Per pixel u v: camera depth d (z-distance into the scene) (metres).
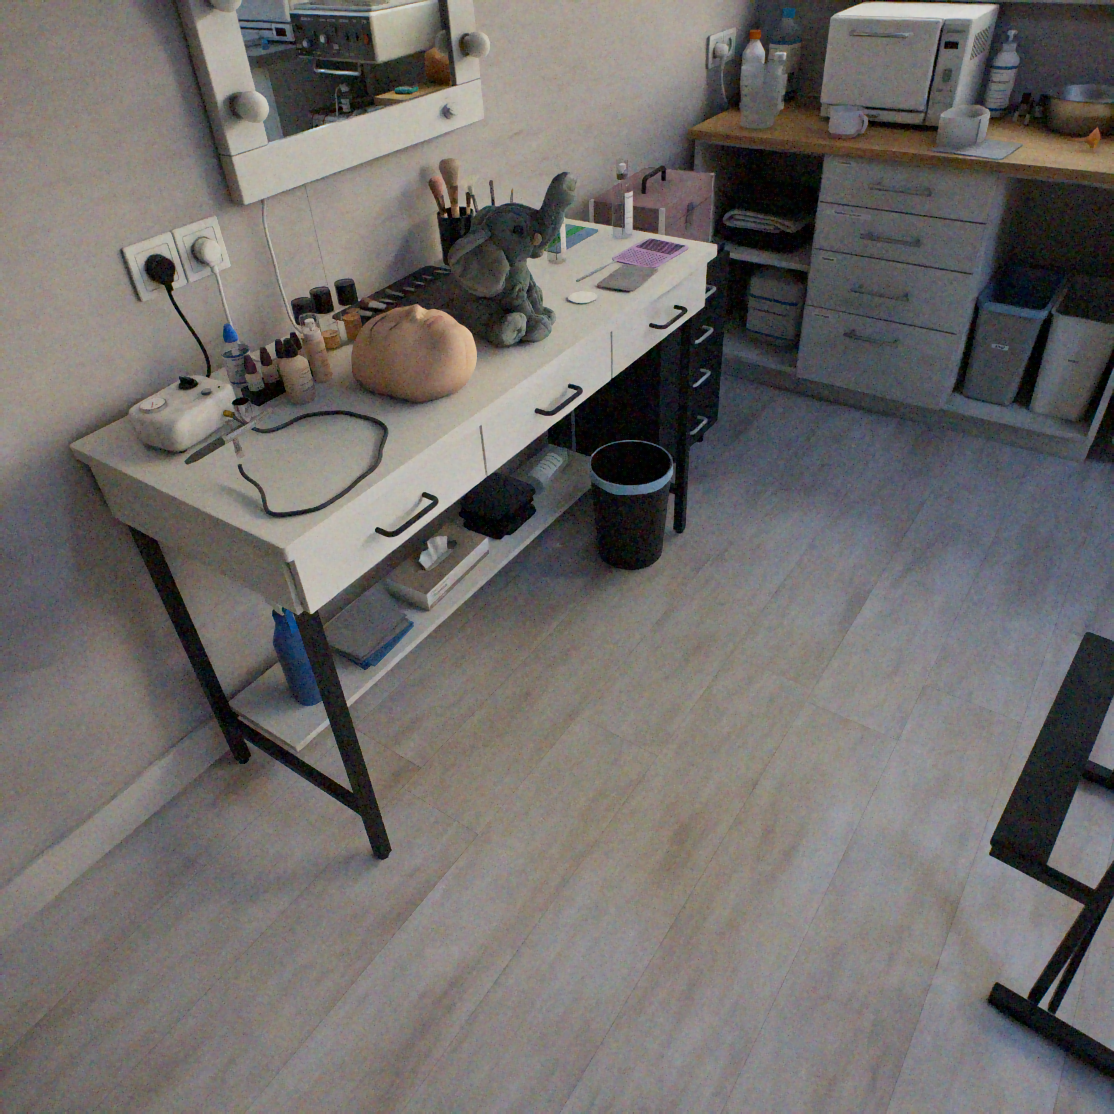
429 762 1.730
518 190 1.986
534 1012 1.343
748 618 2.005
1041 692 1.787
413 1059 1.299
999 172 2.104
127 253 1.276
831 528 2.251
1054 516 2.241
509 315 1.419
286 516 1.114
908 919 1.427
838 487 2.393
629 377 2.214
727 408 2.763
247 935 1.466
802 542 2.213
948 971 1.358
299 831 1.621
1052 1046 1.267
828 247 2.434
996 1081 1.235
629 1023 1.323
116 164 1.231
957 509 2.286
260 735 1.628
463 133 1.781
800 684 1.839
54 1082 1.301
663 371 2.164
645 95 2.292
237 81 1.298
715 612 2.027
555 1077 1.270
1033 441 2.463
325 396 1.365
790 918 1.439
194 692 1.670
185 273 1.364
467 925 1.459
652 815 1.607
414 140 1.625
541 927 1.450
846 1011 1.320
